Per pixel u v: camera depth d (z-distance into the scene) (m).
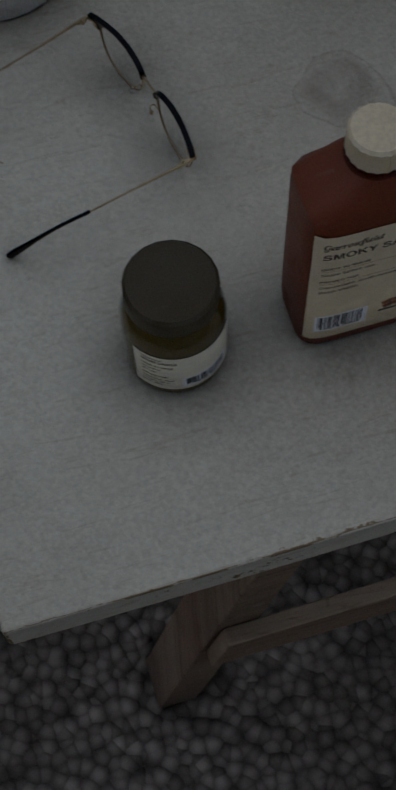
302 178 0.722
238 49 0.947
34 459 0.828
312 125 0.920
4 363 0.854
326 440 0.829
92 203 0.899
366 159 0.682
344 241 0.728
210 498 0.815
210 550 0.803
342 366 0.848
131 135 0.920
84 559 0.802
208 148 0.914
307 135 0.917
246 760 1.491
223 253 0.882
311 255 0.746
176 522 0.810
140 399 0.842
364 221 0.715
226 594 1.165
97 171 0.909
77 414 0.839
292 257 0.793
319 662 1.533
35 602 0.792
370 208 0.709
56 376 0.849
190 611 1.296
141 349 0.798
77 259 0.882
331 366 0.848
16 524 0.811
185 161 0.863
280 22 0.956
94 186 0.904
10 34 0.957
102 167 0.910
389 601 1.246
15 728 1.510
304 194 0.721
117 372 0.850
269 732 1.503
